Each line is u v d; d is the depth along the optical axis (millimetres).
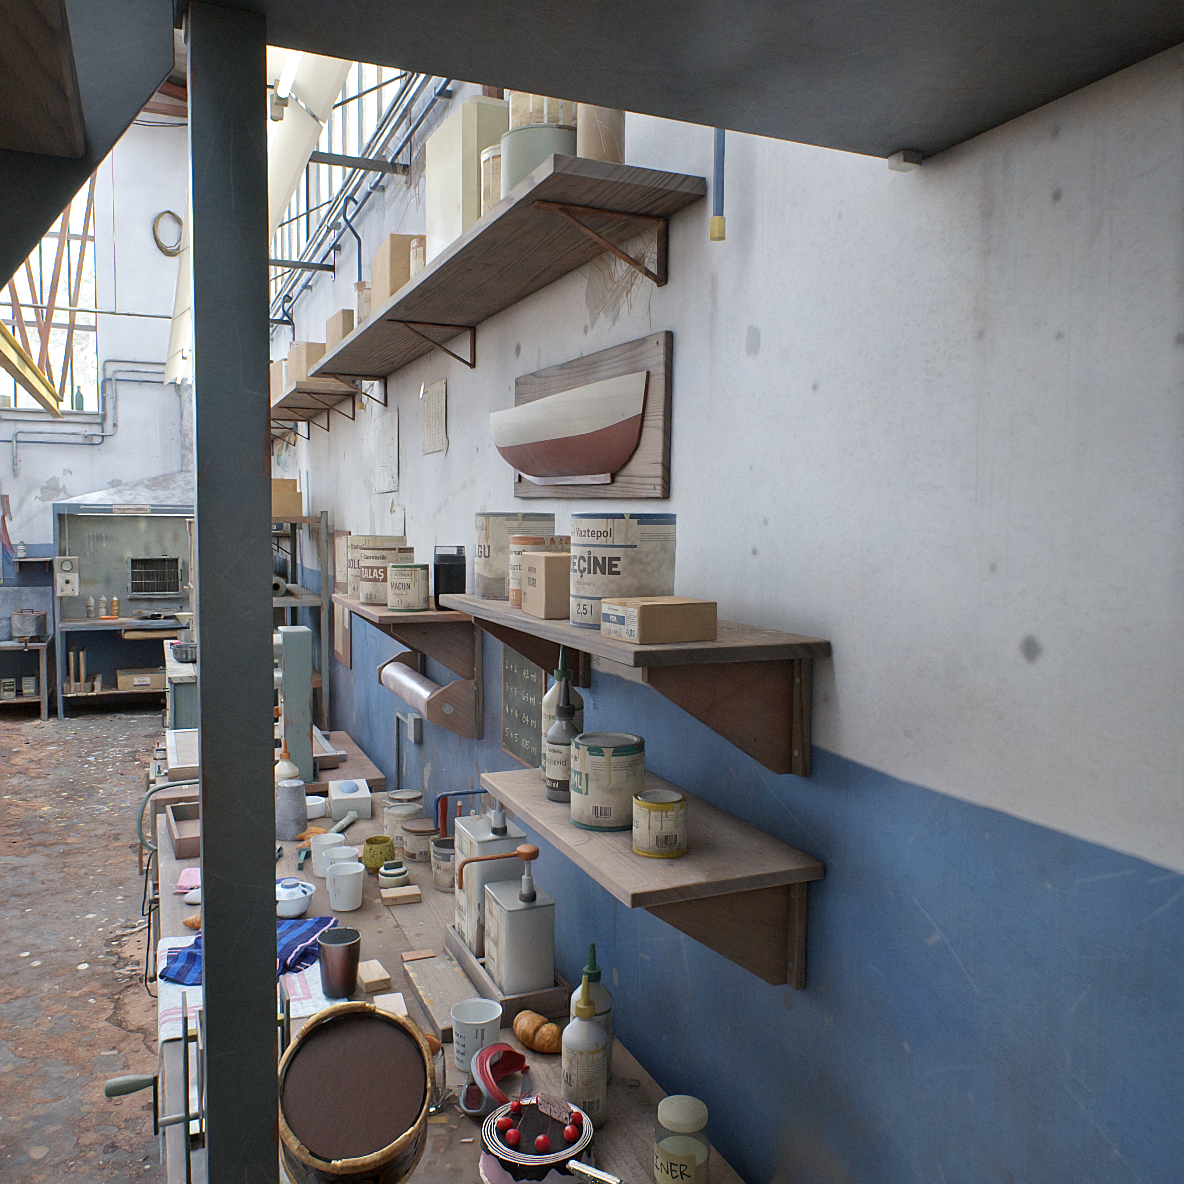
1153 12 829
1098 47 891
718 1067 1644
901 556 1222
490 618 1750
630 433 1828
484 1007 1847
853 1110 1326
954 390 1137
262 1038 901
